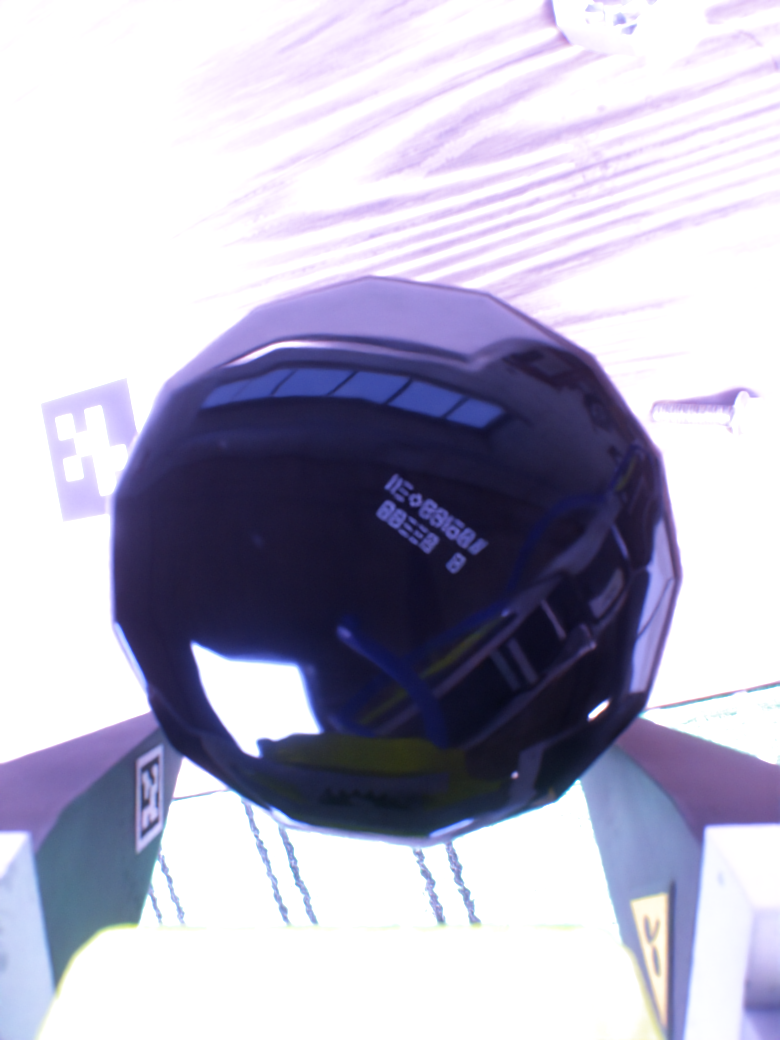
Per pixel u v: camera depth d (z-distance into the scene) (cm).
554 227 32.5
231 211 39.4
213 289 40.4
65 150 43.8
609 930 34.3
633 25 28.2
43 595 48.4
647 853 9.7
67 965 8.8
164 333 42.1
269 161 38.1
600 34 29.0
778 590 30.2
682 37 29.6
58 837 8.7
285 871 41.9
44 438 46.9
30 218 45.6
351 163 36.2
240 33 38.1
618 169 31.2
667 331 31.0
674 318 30.9
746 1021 7.0
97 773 10.1
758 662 30.8
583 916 34.7
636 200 31.0
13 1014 7.6
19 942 7.7
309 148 37.1
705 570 31.4
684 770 9.8
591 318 32.3
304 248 37.8
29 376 46.9
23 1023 7.8
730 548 30.9
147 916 46.9
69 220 44.2
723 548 31.0
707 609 31.5
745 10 28.6
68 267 44.6
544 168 32.4
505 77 32.7
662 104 30.2
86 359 44.8
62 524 47.0
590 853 34.3
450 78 33.8
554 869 35.1
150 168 41.3
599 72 31.1
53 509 47.2
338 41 35.9
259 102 38.0
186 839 44.8
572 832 34.5
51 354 45.9
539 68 32.1
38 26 43.8
